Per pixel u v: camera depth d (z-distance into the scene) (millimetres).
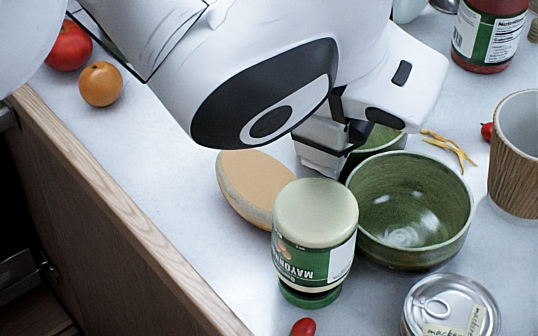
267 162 826
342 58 557
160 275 799
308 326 736
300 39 509
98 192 840
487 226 837
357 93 603
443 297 740
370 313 769
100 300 1118
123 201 830
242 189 803
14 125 983
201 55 504
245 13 498
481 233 831
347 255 715
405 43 620
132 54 543
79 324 1362
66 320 1373
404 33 623
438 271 800
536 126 837
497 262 808
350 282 791
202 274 797
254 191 802
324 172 758
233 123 512
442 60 622
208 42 504
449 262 807
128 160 894
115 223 841
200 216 844
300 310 770
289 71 508
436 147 909
